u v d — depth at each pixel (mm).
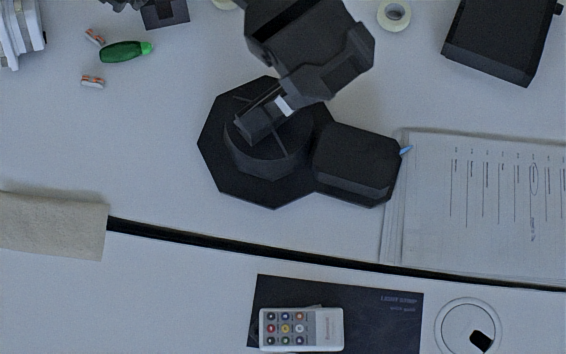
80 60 1260
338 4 761
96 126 1194
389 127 1158
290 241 1075
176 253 1069
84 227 1094
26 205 1118
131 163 1157
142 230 1204
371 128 1159
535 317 977
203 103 1203
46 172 1157
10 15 1174
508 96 1169
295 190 1101
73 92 1229
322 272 1039
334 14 758
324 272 1039
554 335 960
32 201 1121
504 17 1192
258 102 1010
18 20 1170
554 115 1144
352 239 1069
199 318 1016
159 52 1258
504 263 1023
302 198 1108
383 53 1227
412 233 1058
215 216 1103
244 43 1256
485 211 1067
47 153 1174
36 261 1074
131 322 1019
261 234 1083
